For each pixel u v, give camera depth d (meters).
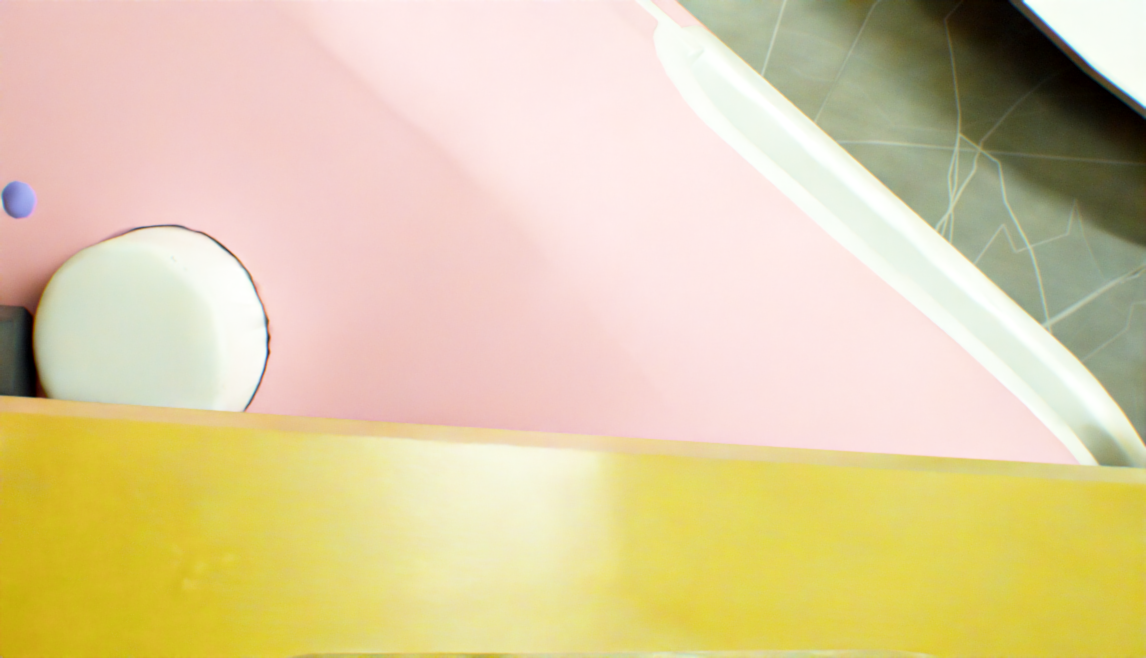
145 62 0.127
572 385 0.120
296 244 0.126
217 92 0.127
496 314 0.123
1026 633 0.064
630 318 0.121
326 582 0.065
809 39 0.235
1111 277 0.242
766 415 0.119
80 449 0.073
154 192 0.128
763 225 0.127
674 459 0.076
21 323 0.127
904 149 0.238
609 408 0.119
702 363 0.120
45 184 0.129
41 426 0.075
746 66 0.143
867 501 0.073
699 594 0.066
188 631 0.061
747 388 0.120
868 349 0.124
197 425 0.076
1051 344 0.138
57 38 0.128
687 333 0.121
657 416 0.118
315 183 0.126
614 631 0.063
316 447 0.075
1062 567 0.069
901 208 0.140
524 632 0.063
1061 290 0.242
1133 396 0.244
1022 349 0.137
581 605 0.065
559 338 0.122
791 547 0.069
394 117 0.125
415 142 0.125
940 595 0.067
